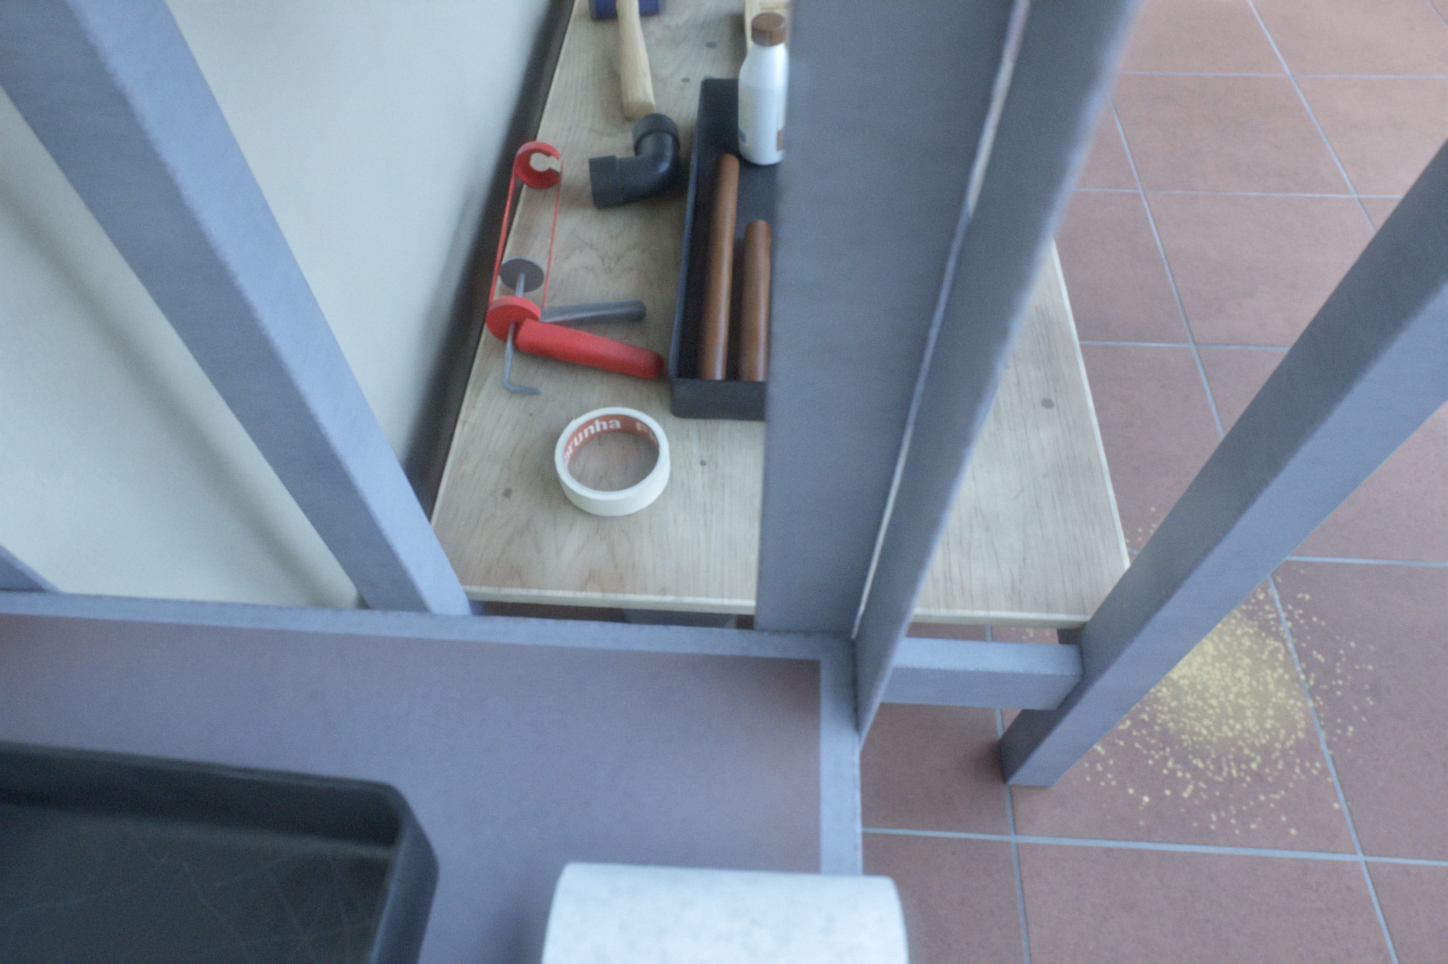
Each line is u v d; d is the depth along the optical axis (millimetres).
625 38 1038
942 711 855
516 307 770
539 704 298
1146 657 577
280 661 309
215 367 402
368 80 677
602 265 861
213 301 367
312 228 602
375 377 713
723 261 818
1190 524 488
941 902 760
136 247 345
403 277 761
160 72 305
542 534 693
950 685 660
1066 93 112
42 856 272
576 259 867
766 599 292
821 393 207
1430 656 869
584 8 1133
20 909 263
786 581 281
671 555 678
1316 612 899
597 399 767
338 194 637
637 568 673
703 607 661
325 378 434
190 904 263
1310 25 1507
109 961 255
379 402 723
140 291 435
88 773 250
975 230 157
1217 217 1240
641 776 283
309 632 315
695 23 1104
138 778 249
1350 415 374
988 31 135
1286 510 433
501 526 698
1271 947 731
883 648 244
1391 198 1251
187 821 273
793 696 297
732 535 687
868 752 836
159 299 368
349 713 298
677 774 283
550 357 779
